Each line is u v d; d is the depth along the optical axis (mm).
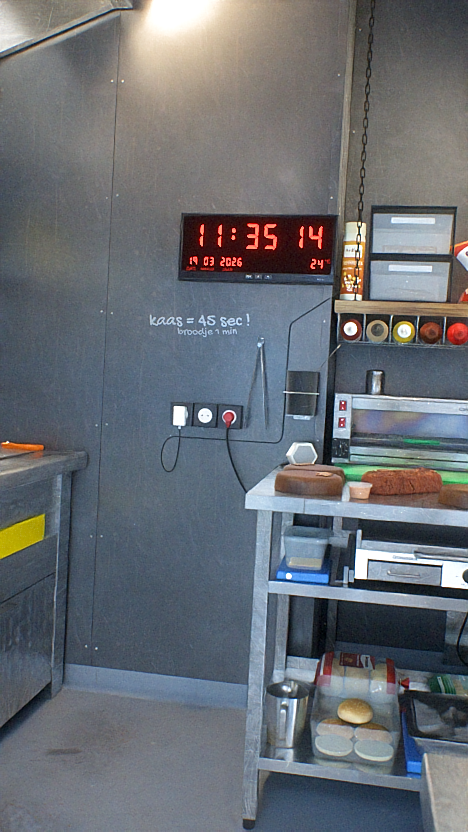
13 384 2950
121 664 2910
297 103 2731
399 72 3247
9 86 2915
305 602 2781
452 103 3214
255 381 2788
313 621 2792
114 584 2905
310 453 2659
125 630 2903
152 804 2175
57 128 2888
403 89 3246
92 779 2292
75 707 2776
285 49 2733
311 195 2733
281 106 2741
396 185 3264
